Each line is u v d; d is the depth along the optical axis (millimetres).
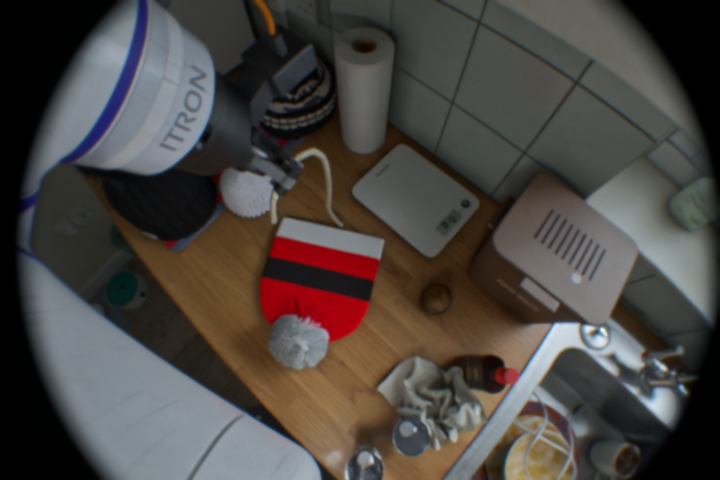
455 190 627
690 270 441
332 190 641
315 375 522
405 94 596
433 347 542
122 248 1216
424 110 593
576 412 648
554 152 455
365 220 620
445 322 557
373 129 605
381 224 618
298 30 670
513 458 606
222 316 551
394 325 553
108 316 1413
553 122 419
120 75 111
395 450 485
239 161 223
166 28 129
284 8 603
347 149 676
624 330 551
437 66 492
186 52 144
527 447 615
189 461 56
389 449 486
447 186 630
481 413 490
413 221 602
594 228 431
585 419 652
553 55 350
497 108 472
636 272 491
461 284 581
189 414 68
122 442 52
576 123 394
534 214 436
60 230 1090
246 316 552
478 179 630
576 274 407
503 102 456
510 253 415
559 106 397
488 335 550
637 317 564
